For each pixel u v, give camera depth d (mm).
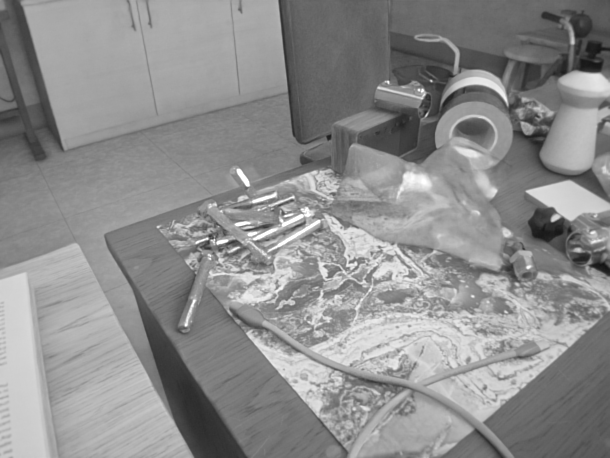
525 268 448
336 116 1443
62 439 331
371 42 1456
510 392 354
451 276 472
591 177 641
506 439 323
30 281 486
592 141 621
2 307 417
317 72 1334
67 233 1907
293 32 1243
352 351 395
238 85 3056
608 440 316
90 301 458
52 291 472
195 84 2883
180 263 506
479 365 371
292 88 1316
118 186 2236
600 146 726
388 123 650
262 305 446
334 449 323
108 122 2673
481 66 3618
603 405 341
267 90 3235
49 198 2162
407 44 4150
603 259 463
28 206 2106
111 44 2500
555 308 428
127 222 1963
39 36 2279
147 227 567
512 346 393
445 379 368
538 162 683
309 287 465
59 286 478
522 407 344
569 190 592
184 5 2634
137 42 2575
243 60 2999
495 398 350
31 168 2446
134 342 1398
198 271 470
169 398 670
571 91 591
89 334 421
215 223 512
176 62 2754
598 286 450
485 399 350
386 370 377
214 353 400
